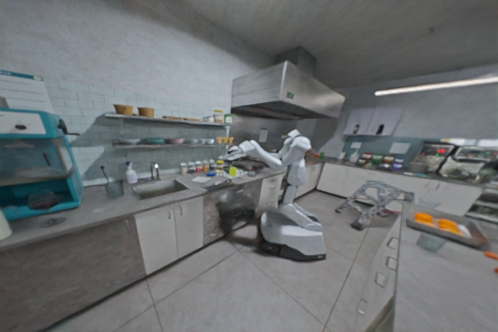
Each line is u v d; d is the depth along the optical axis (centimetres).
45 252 71.8
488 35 150.9
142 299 105.0
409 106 268.8
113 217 84.0
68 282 82.3
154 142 132.9
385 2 118.9
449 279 54.4
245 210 173.7
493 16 127.9
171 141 144.6
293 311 101.6
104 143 125.4
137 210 91.6
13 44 85.4
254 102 165.4
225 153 215.6
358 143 319.6
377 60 208.3
